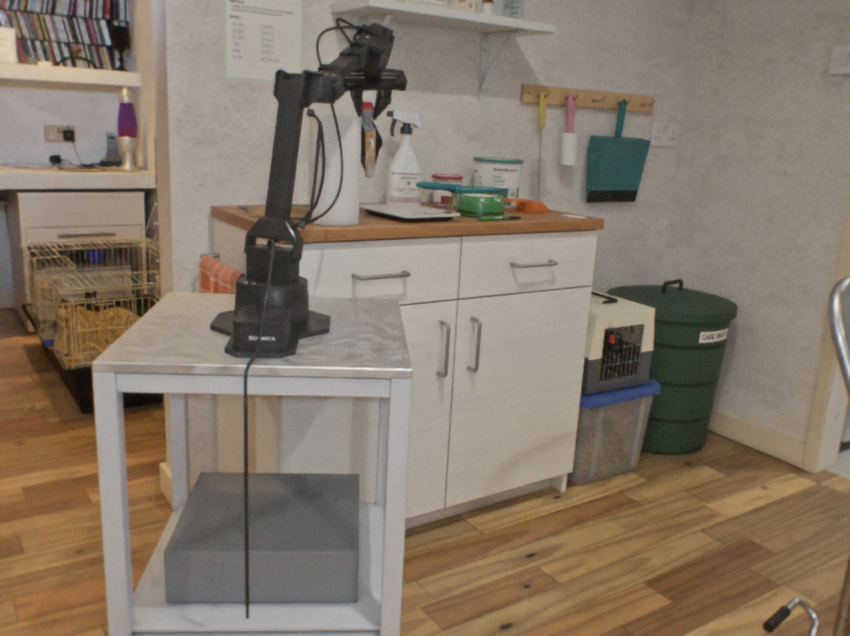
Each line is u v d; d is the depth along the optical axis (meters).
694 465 2.541
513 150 2.425
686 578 1.889
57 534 1.929
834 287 1.069
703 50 2.726
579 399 2.216
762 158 2.579
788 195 2.516
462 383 1.953
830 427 2.514
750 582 1.885
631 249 2.841
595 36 2.505
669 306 2.492
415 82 2.173
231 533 1.376
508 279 1.958
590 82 2.539
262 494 1.523
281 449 1.703
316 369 1.164
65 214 3.530
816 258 2.458
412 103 2.183
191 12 1.797
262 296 1.305
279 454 1.715
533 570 1.889
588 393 2.287
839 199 2.379
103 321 3.353
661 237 2.920
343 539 1.377
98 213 3.608
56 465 2.296
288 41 1.941
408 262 1.775
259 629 1.285
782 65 2.489
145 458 2.375
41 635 1.559
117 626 1.243
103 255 3.820
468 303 1.903
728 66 2.650
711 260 2.783
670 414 2.563
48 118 3.893
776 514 2.237
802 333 2.521
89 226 3.603
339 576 1.348
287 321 1.218
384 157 2.173
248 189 1.974
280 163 1.334
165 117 1.841
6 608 1.636
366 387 1.180
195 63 1.828
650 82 2.695
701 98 2.752
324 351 1.244
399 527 1.243
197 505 1.466
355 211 1.693
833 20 2.340
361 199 2.164
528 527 2.091
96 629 1.587
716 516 2.207
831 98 2.368
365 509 1.693
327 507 1.487
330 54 2.012
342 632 1.306
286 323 1.202
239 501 1.491
